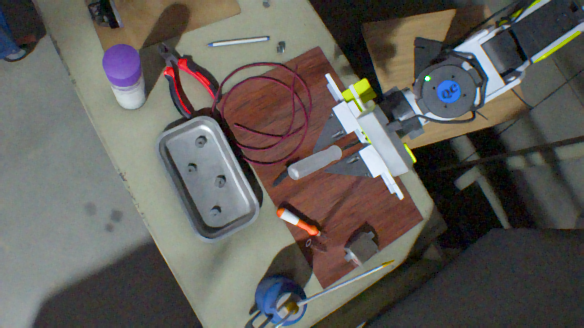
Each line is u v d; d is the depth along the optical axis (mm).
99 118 875
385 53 993
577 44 2161
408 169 504
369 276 859
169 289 1652
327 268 852
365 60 1032
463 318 664
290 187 882
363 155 578
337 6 2023
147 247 1680
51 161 1715
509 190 1907
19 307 1570
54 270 1619
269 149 892
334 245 864
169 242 834
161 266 1669
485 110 990
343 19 2010
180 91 906
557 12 531
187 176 864
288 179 885
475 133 1954
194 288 819
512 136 1975
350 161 595
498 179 1913
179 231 841
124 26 923
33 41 1711
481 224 1852
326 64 954
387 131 505
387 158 514
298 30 969
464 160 1915
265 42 953
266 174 883
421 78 513
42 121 1748
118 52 703
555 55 2123
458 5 2113
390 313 836
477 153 1931
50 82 1789
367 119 507
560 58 2123
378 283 1002
